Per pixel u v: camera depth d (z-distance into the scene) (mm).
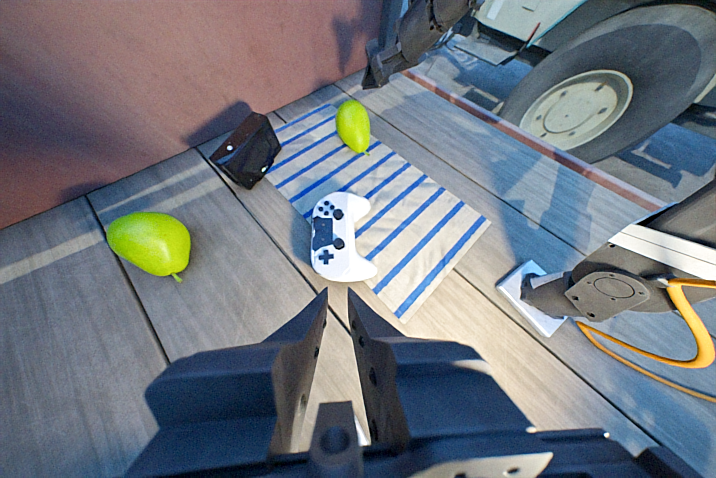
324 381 223
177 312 247
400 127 422
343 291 267
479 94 1744
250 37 315
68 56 225
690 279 129
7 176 254
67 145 267
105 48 236
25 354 224
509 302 271
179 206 313
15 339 230
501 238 314
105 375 218
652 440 217
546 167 387
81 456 192
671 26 716
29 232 284
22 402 207
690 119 952
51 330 234
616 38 794
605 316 180
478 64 1968
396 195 341
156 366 223
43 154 260
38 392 211
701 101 859
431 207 333
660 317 272
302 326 72
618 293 166
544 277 244
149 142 319
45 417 203
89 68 238
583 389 232
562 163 432
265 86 379
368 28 446
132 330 237
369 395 69
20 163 253
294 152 374
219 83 328
